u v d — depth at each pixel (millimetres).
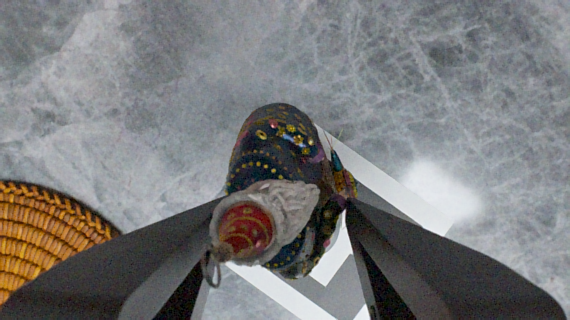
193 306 111
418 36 184
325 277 193
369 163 189
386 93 187
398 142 188
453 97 185
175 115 194
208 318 199
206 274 70
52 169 200
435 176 187
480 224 187
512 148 184
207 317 199
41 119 199
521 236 186
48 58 197
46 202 197
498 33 182
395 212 189
